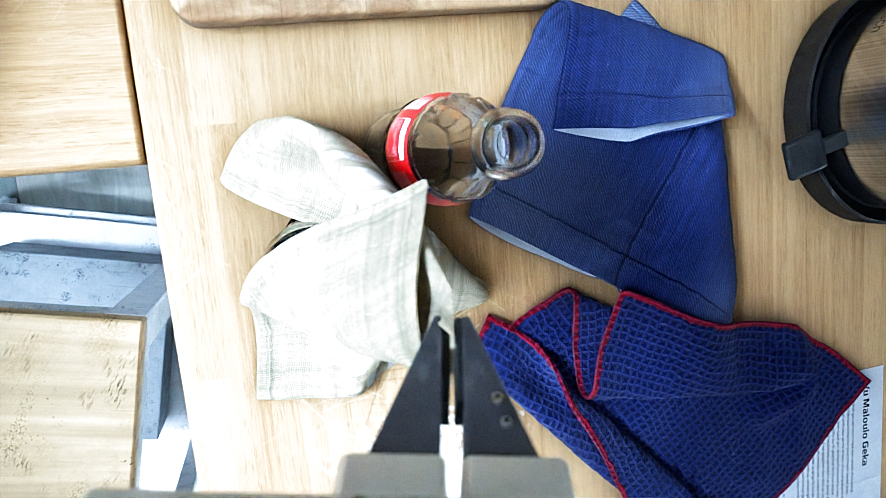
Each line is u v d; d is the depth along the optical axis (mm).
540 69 386
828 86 414
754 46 426
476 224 392
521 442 128
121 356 393
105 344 390
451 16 371
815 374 444
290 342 368
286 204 335
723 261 411
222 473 372
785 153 398
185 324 355
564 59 370
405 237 197
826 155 428
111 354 391
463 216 389
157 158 340
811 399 475
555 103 389
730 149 432
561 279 412
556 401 413
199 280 354
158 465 1246
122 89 332
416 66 370
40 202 1133
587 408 411
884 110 377
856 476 502
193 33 337
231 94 346
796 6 431
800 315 466
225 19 325
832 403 481
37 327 378
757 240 448
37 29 318
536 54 384
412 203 205
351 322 199
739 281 448
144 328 400
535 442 423
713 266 409
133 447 403
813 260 463
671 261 409
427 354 154
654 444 443
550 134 390
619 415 433
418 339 169
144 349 407
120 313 406
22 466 386
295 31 350
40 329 379
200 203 349
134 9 328
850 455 497
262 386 365
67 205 1145
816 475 490
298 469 383
